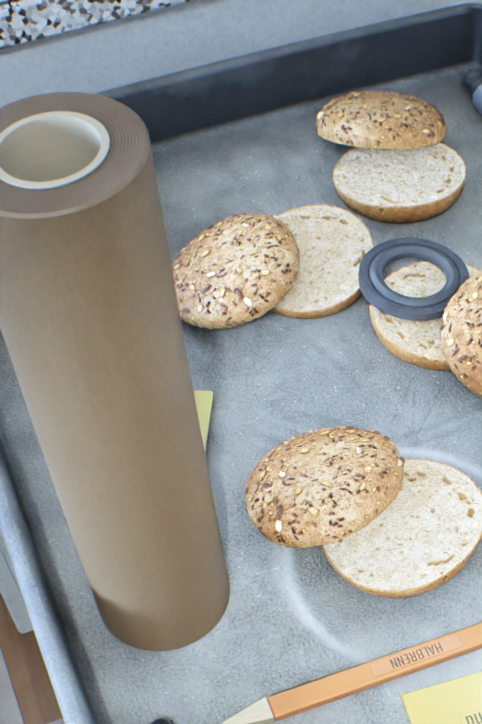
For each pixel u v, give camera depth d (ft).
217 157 2.969
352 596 2.292
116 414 1.683
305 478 2.242
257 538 2.356
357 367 2.603
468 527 2.280
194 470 1.901
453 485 2.332
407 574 2.235
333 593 2.294
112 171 1.431
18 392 2.539
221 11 2.940
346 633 2.248
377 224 2.850
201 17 2.930
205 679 2.187
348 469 2.239
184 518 1.942
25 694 5.034
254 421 2.514
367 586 2.225
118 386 1.643
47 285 1.475
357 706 2.168
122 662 2.200
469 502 2.314
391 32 3.018
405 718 2.158
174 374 1.720
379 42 3.027
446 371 2.605
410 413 2.538
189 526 1.967
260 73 2.951
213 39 2.992
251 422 2.512
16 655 5.133
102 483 1.798
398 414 2.536
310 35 3.104
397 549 2.266
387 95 2.918
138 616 2.103
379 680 2.175
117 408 1.675
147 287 1.560
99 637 2.226
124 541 1.919
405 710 2.167
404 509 2.313
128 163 1.440
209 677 2.190
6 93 2.858
